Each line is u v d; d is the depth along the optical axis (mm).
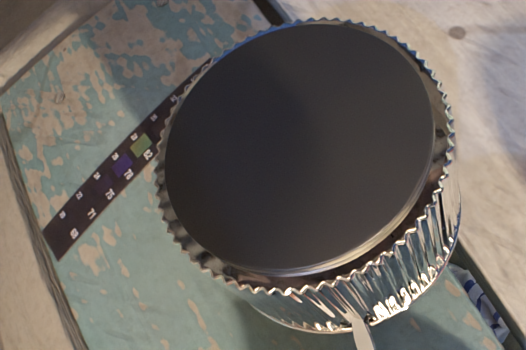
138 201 239
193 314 228
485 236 217
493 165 221
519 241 215
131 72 251
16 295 242
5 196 252
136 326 230
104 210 241
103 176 243
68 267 240
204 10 251
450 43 231
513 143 221
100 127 248
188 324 227
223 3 250
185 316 228
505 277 214
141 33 254
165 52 250
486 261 216
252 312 224
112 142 246
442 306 215
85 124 250
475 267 220
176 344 227
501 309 222
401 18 236
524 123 222
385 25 236
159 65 249
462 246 219
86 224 241
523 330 211
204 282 229
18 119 259
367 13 238
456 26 232
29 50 268
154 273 233
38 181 250
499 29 229
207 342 225
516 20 229
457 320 214
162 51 250
